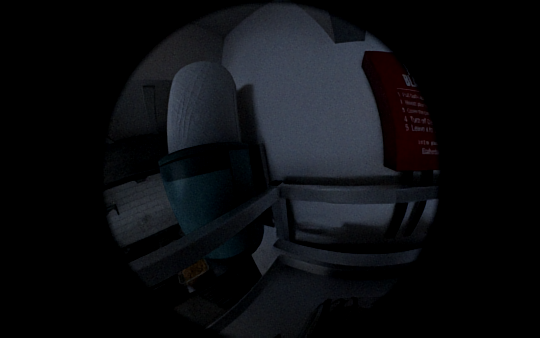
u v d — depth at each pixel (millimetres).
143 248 431
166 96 192
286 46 136
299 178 223
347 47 67
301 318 51
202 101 126
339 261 116
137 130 226
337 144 160
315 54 115
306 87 159
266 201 157
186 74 96
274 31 122
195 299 435
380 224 122
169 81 140
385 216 115
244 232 174
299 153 210
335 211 188
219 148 140
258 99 232
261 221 245
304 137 195
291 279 152
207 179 130
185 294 396
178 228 1072
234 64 243
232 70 256
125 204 394
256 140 269
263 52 173
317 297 90
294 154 217
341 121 144
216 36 184
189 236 67
